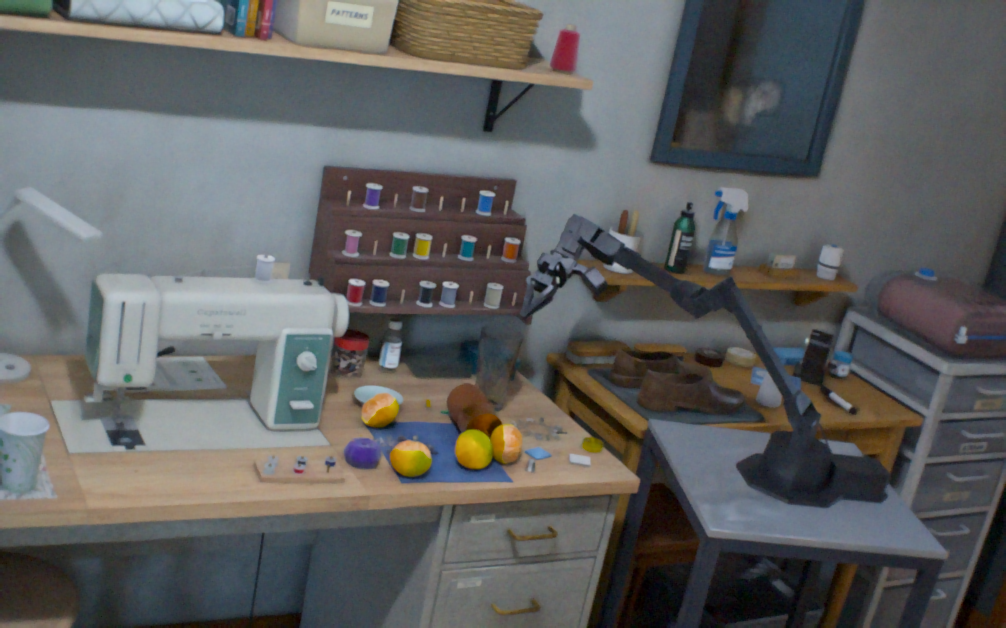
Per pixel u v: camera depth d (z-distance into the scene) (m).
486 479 2.378
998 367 3.192
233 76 2.488
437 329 2.913
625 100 2.906
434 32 2.420
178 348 2.651
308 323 2.349
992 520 3.641
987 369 3.175
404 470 2.303
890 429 3.121
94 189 2.449
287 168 2.609
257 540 2.858
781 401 3.040
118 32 2.145
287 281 2.387
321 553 2.895
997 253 3.641
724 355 3.205
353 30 2.349
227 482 2.179
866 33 3.142
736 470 2.532
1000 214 3.606
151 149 2.470
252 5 2.288
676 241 3.027
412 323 2.878
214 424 2.379
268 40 2.304
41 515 1.976
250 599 2.964
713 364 3.175
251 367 2.664
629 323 3.152
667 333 3.217
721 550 2.288
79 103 2.375
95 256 2.499
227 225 2.598
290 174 2.617
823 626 3.323
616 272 2.965
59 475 2.087
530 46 2.528
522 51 2.520
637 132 2.952
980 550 3.676
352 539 2.736
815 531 2.335
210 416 2.408
